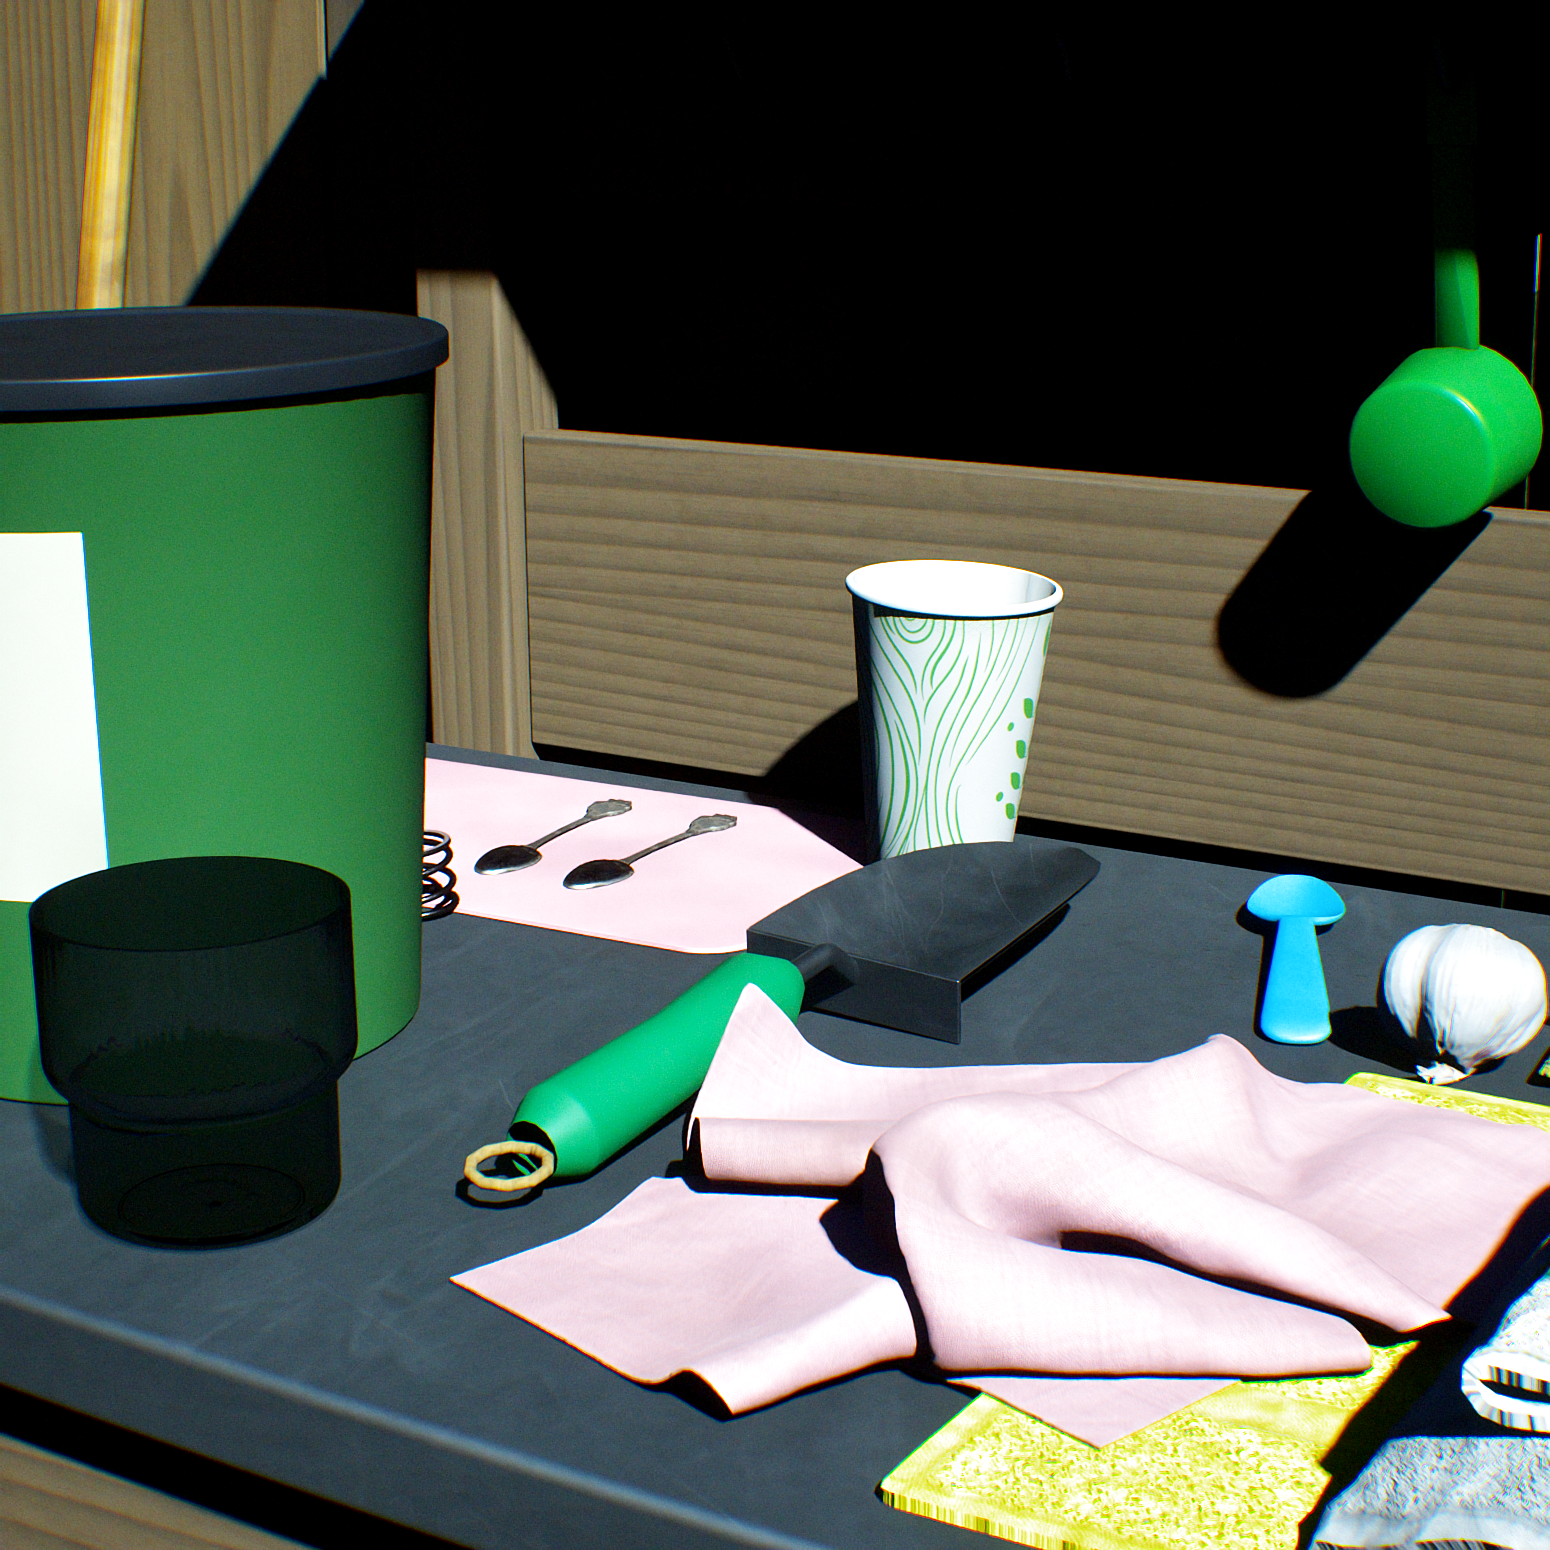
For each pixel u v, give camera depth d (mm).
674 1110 809
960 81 1076
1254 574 1058
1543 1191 751
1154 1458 616
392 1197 771
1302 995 903
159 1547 741
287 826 830
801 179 1123
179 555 789
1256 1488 602
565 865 1070
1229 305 1092
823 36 1103
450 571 1243
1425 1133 772
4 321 940
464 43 1176
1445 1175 752
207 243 1361
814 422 1203
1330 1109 812
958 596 1073
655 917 1006
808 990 911
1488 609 1012
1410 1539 546
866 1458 627
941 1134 678
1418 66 981
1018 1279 648
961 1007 918
